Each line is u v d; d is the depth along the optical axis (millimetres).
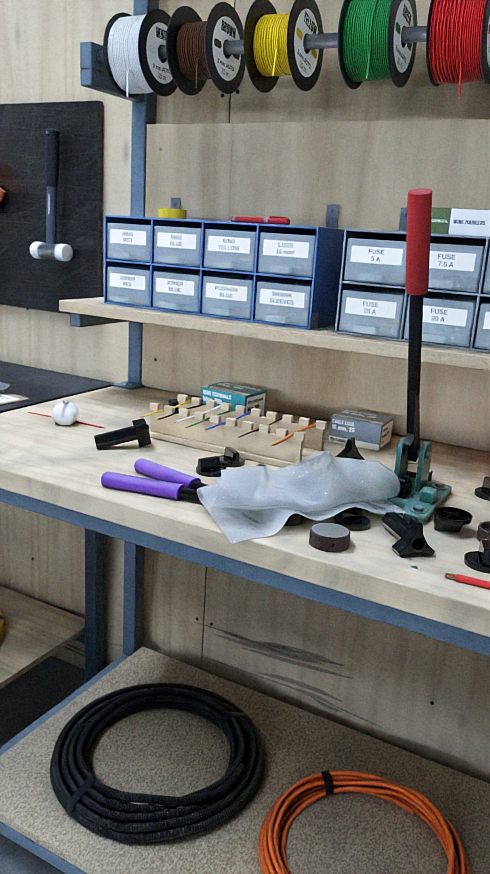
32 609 2057
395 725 1631
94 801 1346
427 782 1499
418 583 800
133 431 1206
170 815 1314
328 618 1655
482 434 1325
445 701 1556
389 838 1352
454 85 1276
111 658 2042
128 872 1246
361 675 1646
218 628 1824
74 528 1998
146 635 1954
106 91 1427
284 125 1379
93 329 1806
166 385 1654
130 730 1597
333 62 1371
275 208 1426
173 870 1256
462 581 805
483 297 1128
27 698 1977
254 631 1769
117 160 1659
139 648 1913
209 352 1577
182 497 993
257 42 1172
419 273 885
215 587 1799
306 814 1396
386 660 1605
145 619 1942
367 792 1453
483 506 1050
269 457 1176
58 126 1694
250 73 1191
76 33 1636
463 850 1295
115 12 1576
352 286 1256
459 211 1116
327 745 1589
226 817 1351
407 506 997
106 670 1835
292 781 1478
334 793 1453
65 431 1290
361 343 1170
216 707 1624
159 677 1791
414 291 899
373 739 1618
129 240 1399
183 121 1554
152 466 1073
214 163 1469
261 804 1413
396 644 1584
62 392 1667
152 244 1375
